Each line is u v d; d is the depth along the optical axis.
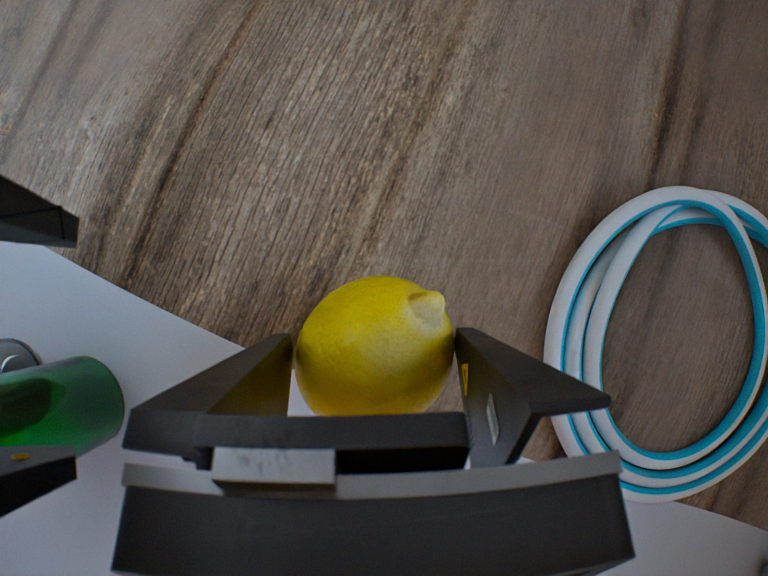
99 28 0.243
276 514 0.076
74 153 0.244
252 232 0.248
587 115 0.253
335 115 0.249
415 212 0.250
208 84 0.246
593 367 0.240
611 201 0.254
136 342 0.247
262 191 0.248
